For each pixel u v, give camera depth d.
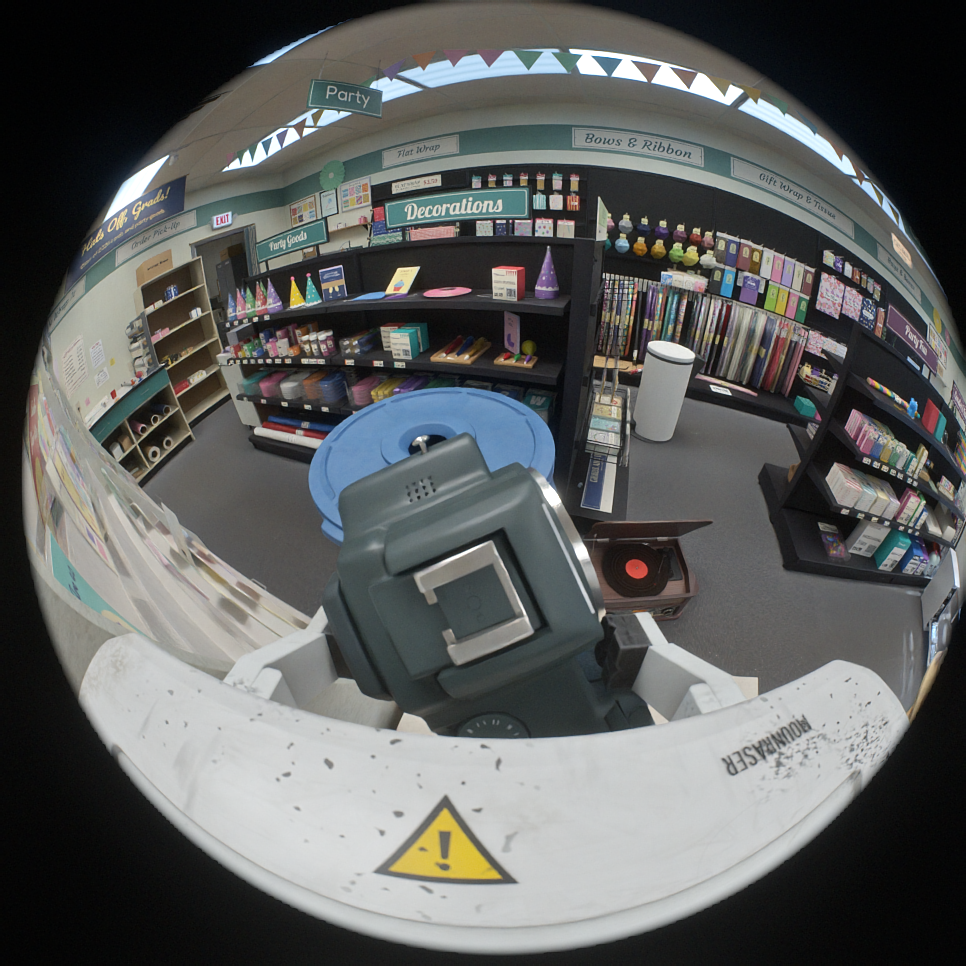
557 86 1.460
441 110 2.039
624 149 2.038
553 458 0.869
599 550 1.474
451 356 1.520
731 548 1.630
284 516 1.858
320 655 0.074
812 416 2.556
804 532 1.479
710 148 1.683
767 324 2.474
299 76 0.569
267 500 1.965
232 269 3.588
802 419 2.561
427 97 1.652
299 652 0.068
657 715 0.347
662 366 2.044
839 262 1.653
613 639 0.084
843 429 1.118
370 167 2.716
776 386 2.825
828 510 1.535
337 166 2.708
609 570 1.365
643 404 2.309
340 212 3.179
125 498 0.667
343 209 3.138
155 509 0.810
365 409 1.086
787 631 1.192
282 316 1.590
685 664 0.069
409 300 1.359
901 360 0.783
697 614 1.355
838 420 1.185
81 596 0.080
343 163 2.698
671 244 2.482
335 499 0.758
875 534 1.153
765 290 2.356
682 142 1.761
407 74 1.091
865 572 1.192
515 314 1.562
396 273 1.541
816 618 1.198
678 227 2.248
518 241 1.309
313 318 1.915
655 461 2.233
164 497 1.962
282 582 1.500
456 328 1.704
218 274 3.698
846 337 2.138
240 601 0.647
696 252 2.435
